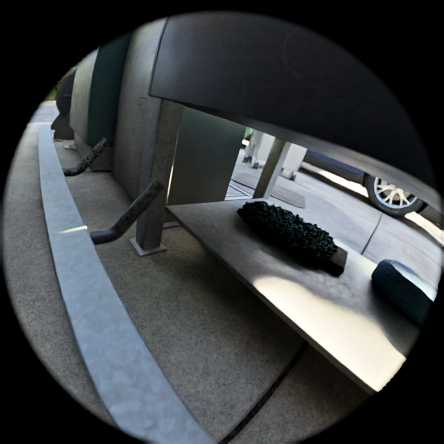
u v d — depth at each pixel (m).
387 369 0.179
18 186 0.451
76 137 0.809
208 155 0.480
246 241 0.339
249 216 0.378
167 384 0.132
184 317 0.297
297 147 1.651
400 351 0.206
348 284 0.313
